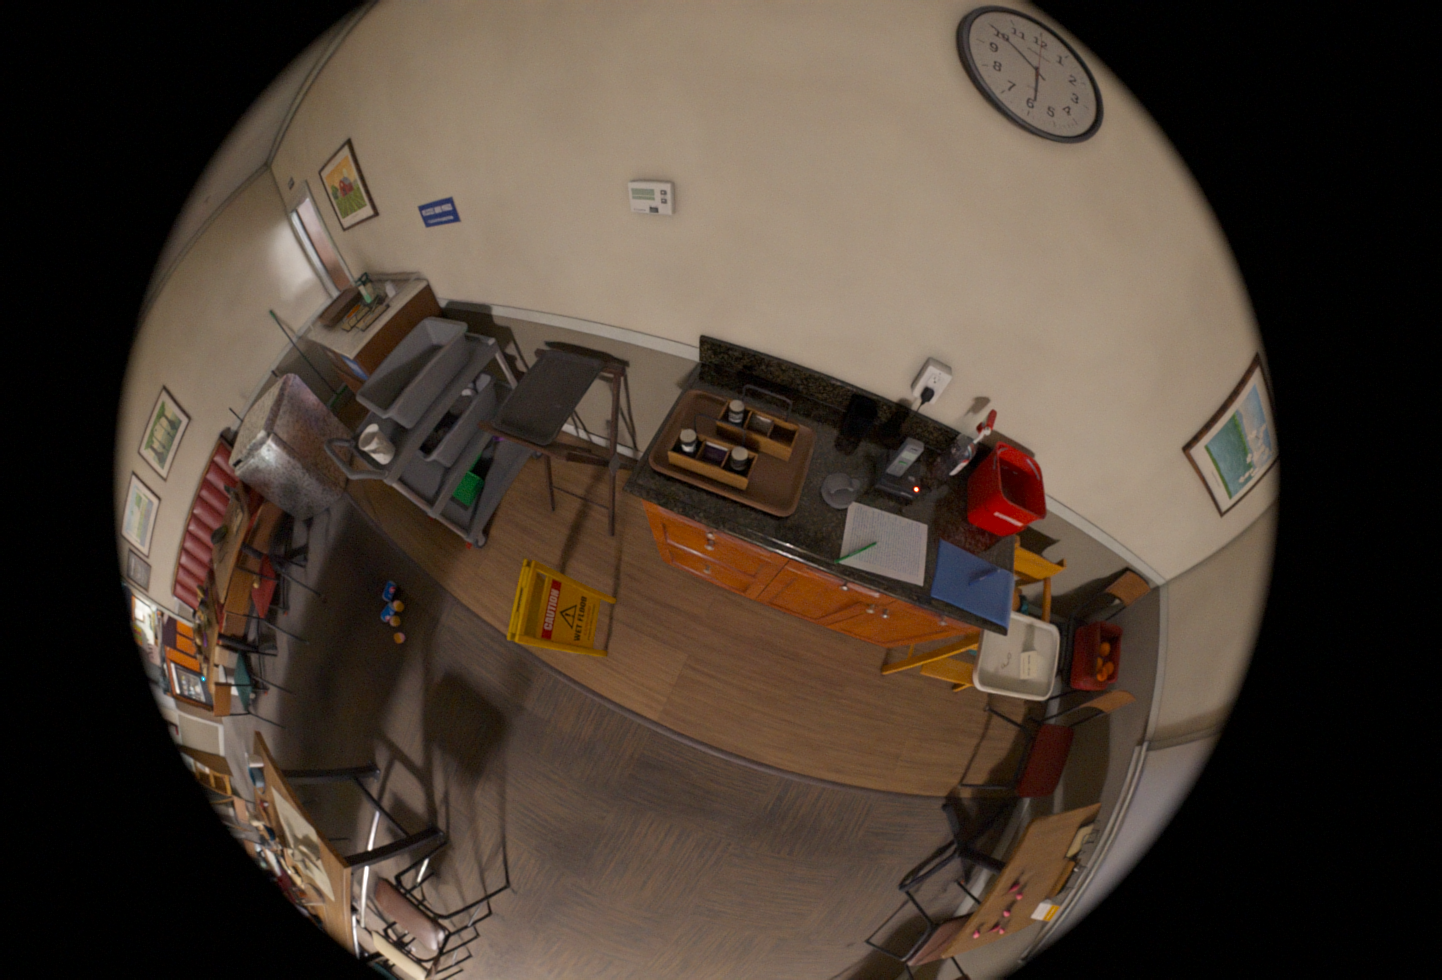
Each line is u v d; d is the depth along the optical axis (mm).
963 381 773
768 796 1209
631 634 1595
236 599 740
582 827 1110
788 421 1015
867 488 932
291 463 1378
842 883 894
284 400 1300
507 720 1358
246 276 819
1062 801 592
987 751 1159
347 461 2022
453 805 1065
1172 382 284
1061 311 454
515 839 1024
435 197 841
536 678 1474
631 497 1932
